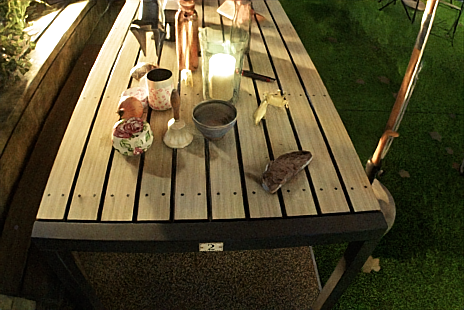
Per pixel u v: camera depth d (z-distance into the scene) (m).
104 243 0.717
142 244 0.729
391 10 4.301
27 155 1.330
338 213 0.811
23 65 1.292
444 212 1.786
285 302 1.392
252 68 1.264
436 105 2.594
